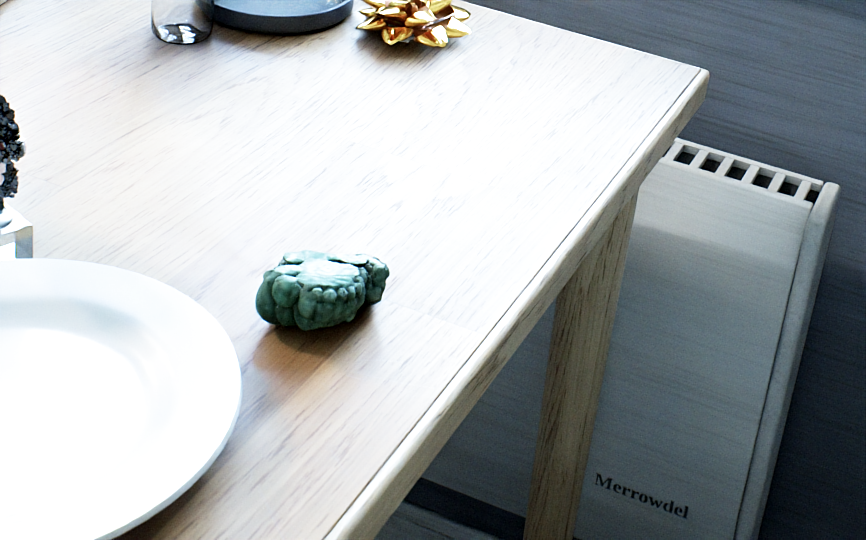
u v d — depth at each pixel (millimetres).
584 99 898
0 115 612
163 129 783
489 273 696
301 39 921
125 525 485
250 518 520
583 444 1047
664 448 1161
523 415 1204
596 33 1170
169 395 560
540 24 1003
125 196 713
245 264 673
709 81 1147
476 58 933
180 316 601
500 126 846
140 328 594
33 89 805
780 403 1106
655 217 1097
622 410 1164
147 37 891
